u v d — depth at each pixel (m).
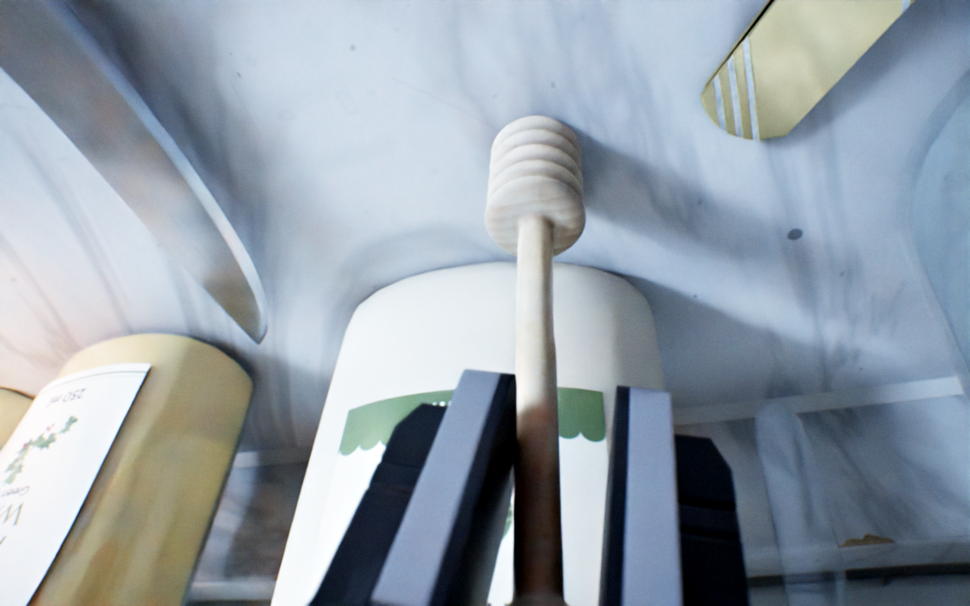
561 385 0.140
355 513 0.070
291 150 0.150
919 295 0.175
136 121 0.135
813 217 0.157
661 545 0.061
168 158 0.142
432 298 0.164
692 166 0.149
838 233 0.161
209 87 0.139
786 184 0.151
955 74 0.129
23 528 0.153
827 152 0.144
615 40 0.128
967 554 0.177
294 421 0.235
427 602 0.056
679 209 0.158
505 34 0.128
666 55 0.130
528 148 0.132
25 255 0.179
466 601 0.066
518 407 0.097
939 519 0.176
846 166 0.146
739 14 0.123
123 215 0.167
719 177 0.150
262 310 0.176
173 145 0.140
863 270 0.169
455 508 0.065
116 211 0.166
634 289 0.171
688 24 0.125
